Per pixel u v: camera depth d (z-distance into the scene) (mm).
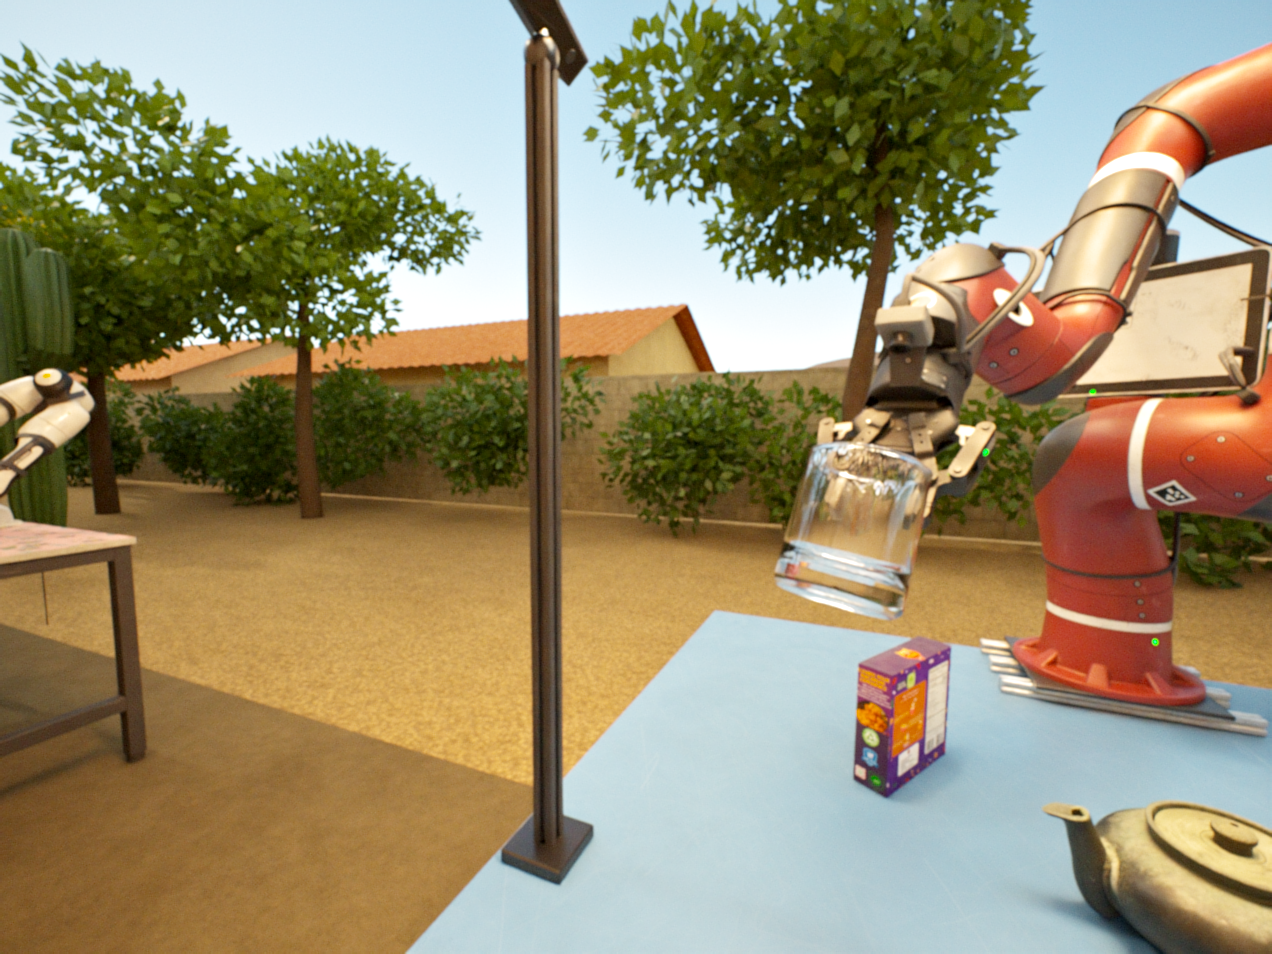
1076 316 552
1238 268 634
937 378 445
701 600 3584
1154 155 606
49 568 1548
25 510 5349
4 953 1110
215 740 1881
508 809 1543
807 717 696
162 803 1560
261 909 1215
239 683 2364
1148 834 401
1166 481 611
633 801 535
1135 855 388
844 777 574
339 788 1630
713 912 411
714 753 616
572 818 494
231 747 1839
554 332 432
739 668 841
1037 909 415
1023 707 724
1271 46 567
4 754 1479
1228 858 367
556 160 422
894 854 469
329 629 3019
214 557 4740
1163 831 392
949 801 537
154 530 6024
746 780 568
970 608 3447
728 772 581
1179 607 3490
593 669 2524
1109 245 570
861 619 3230
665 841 482
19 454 1780
